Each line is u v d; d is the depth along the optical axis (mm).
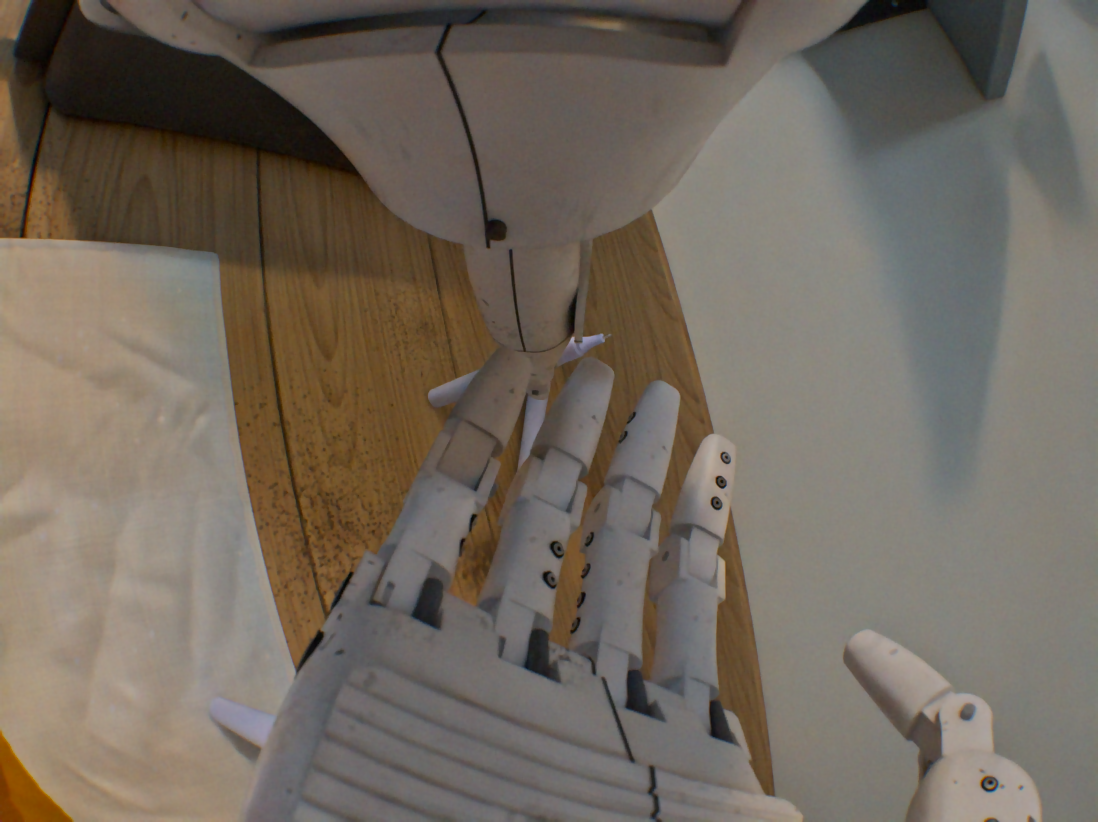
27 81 159
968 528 369
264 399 280
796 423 449
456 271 441
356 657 63
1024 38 278
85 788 140
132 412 213
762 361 461
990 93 303
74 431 186
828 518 437
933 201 365
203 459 241
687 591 122
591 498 528
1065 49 254
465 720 57
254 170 296
